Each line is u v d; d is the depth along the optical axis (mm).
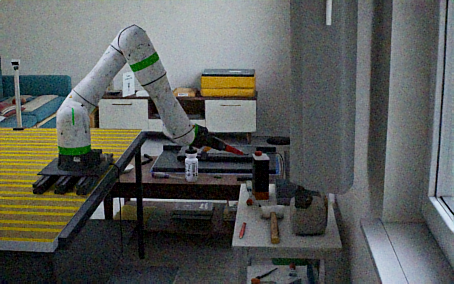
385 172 1856
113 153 3151
